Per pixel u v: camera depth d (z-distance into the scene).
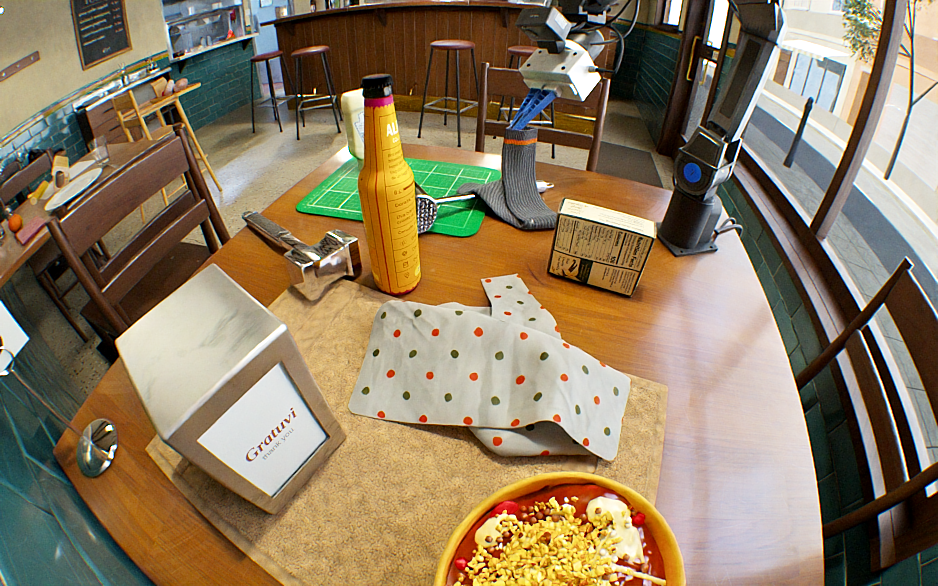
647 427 0.282
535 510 0.200
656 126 2.943
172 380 0.143
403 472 0.255
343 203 0.542
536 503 0.201
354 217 0.512
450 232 0.488
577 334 0.367
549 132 1.048
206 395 0.141
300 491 0.234
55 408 0.355
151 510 0.194
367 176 0.311
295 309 0.375
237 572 0.178
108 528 0.165
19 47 0.888
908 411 0.357
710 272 0.450
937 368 0.225
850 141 0.643
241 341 0.166
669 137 2.670
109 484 0.196
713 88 1.596
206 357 0.156
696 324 0.378
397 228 0.343
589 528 0.179
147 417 0.258
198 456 0.141
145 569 0.153
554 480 0.203
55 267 1.471
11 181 0.728
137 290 0.782
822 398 0.611
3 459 0.090
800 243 0.896
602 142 2.857
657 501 0.235
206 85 3.291
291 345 0.184
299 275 0.362
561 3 0.456
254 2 4.060
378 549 0.208
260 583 0.176
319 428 0.239
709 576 0.180
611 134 3.062
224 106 3.691
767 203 1.086
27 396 0.247
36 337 0.788
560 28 0.419
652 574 0.160
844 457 0.464
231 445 0.166
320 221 0.510
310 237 0.480
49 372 0.552
